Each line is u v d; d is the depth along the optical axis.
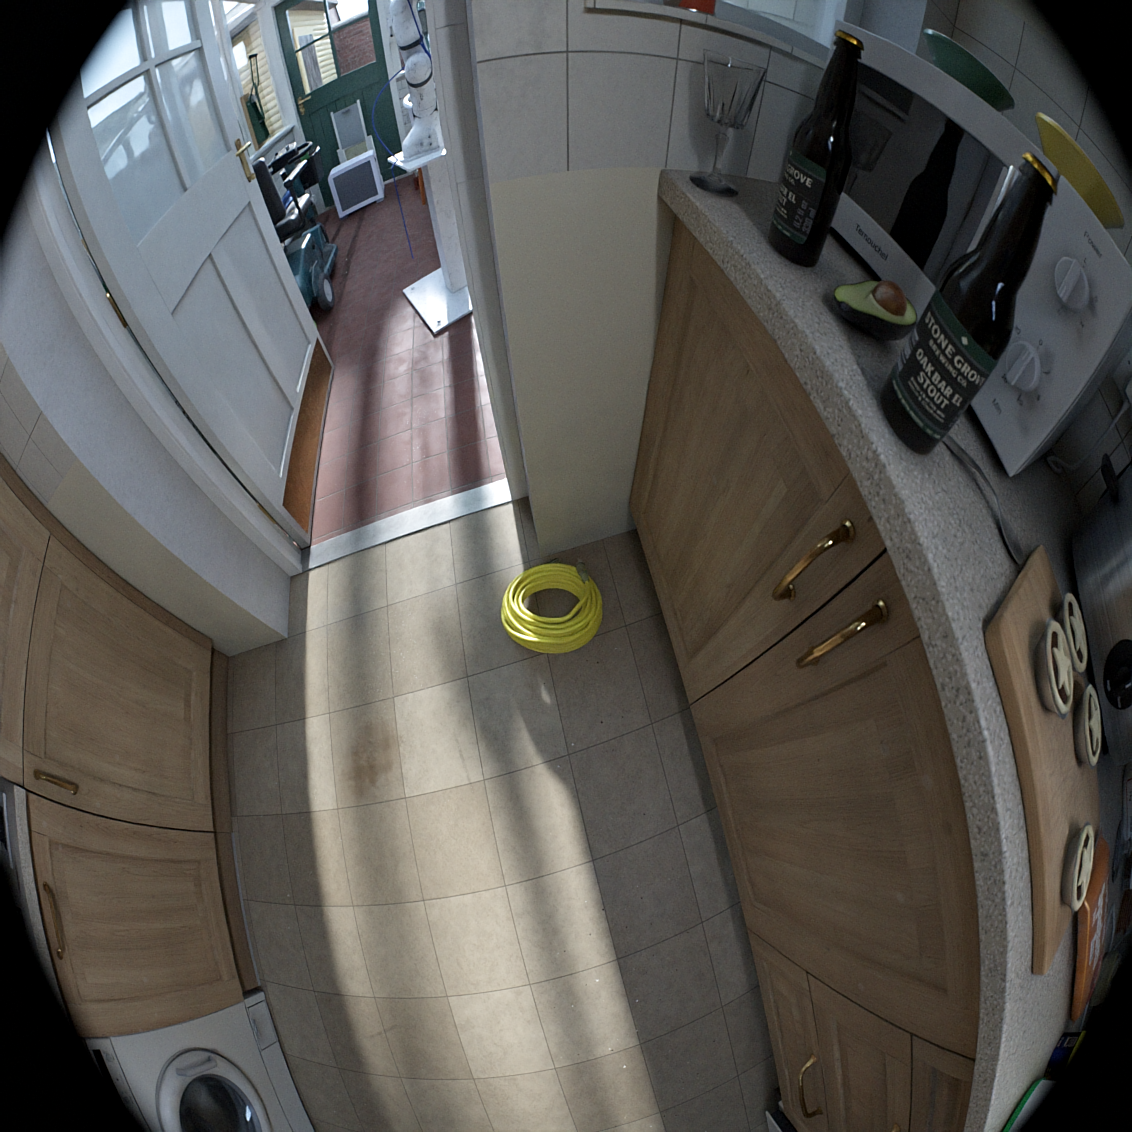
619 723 1.025
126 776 0.409
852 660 0.336
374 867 0.843
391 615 1.129
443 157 1.235
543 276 0.526
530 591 1.099
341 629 1.105
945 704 0.191
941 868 0.198
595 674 1.076
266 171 1.003
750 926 0.662
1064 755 0.113
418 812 0.916
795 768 0.467
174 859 0.482
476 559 1.205
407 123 2.303
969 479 0.231
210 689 0.897
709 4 0.246
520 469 1.177
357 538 1.226
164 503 0.569
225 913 0.620
